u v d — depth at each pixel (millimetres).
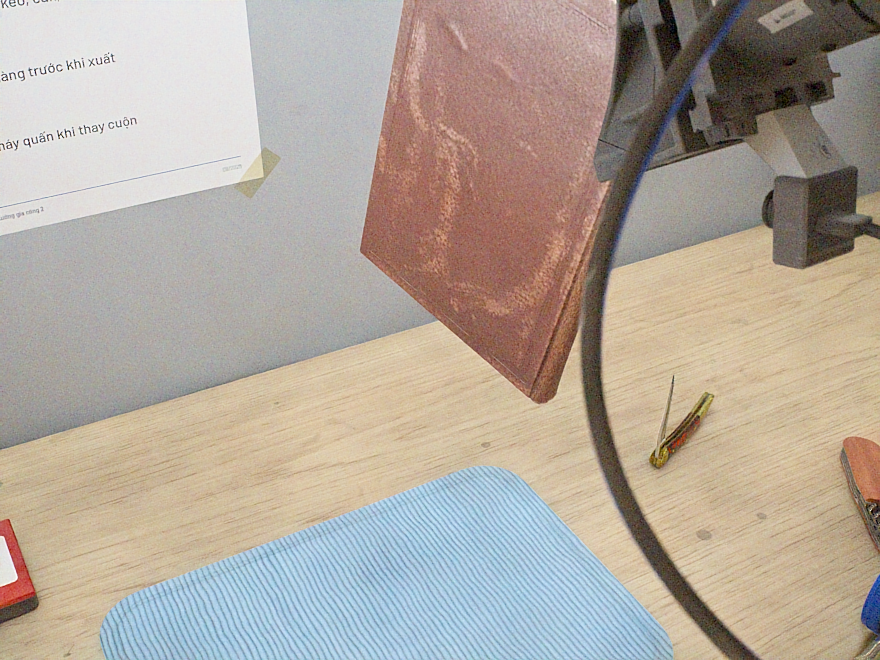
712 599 589
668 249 958
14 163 632
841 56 943
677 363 788
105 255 692
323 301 798
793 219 396
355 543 625
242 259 745
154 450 705
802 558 615
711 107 393
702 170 928
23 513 653
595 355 244
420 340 817
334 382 771
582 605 582
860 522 641
